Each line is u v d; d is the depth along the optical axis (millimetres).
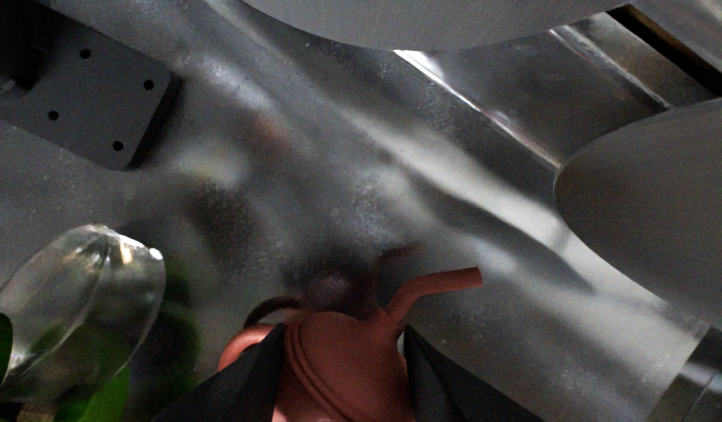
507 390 201
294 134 195
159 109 184
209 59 193
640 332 203
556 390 202
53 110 180
